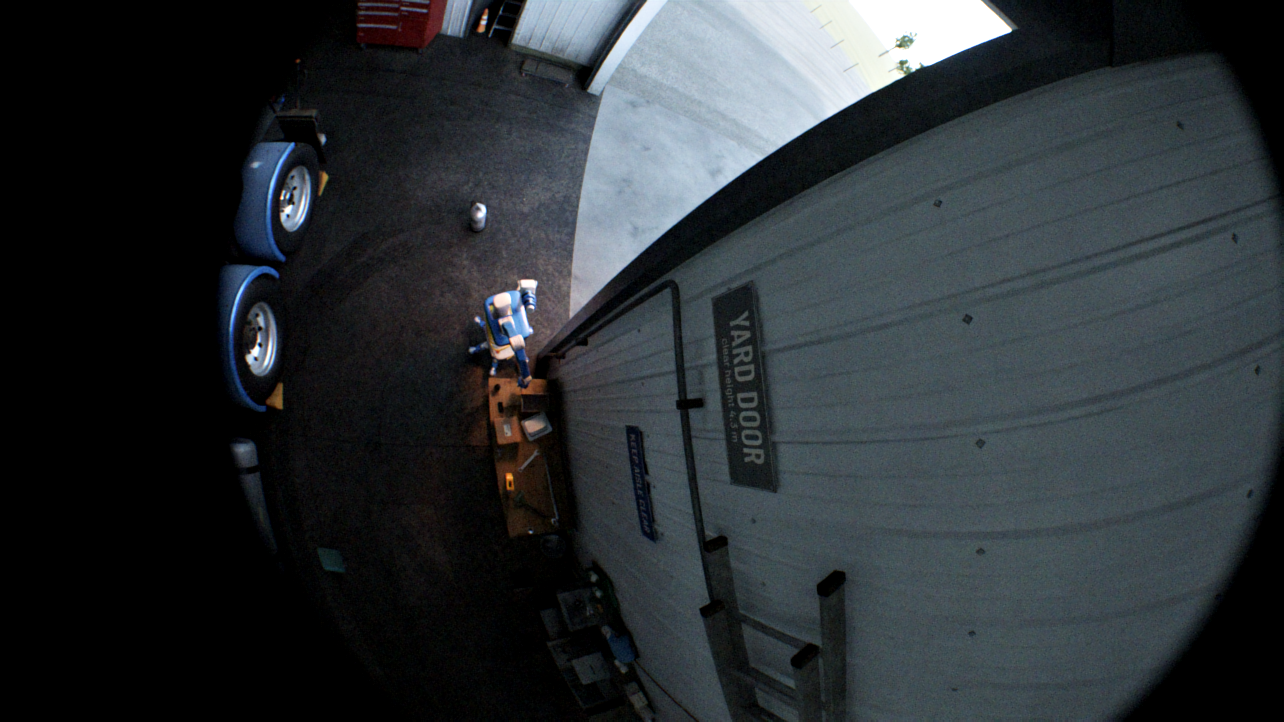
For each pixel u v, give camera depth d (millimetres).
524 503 1944
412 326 2025
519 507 1900
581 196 3781
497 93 2855
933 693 353
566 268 3500
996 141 455
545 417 2281
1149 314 259
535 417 2185
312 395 934
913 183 587
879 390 620
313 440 830
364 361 1531
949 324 532
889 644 483
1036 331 413
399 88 1650
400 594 999
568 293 3470
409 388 1896
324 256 1163
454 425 2192
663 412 1189
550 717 1295
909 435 548
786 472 765
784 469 766
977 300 484
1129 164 260
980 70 377
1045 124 376
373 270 1693
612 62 3585
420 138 2060
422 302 2142
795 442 740
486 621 1589
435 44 1907
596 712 1319
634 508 1383
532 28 2765
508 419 1985
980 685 284
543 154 3406
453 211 2473
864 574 576
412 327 2024
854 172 688
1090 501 294
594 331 1581
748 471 826
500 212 2929
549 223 3403
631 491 1402
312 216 945
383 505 1307
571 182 3691
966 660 345
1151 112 188
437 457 1957
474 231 2639
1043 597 293
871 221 653
